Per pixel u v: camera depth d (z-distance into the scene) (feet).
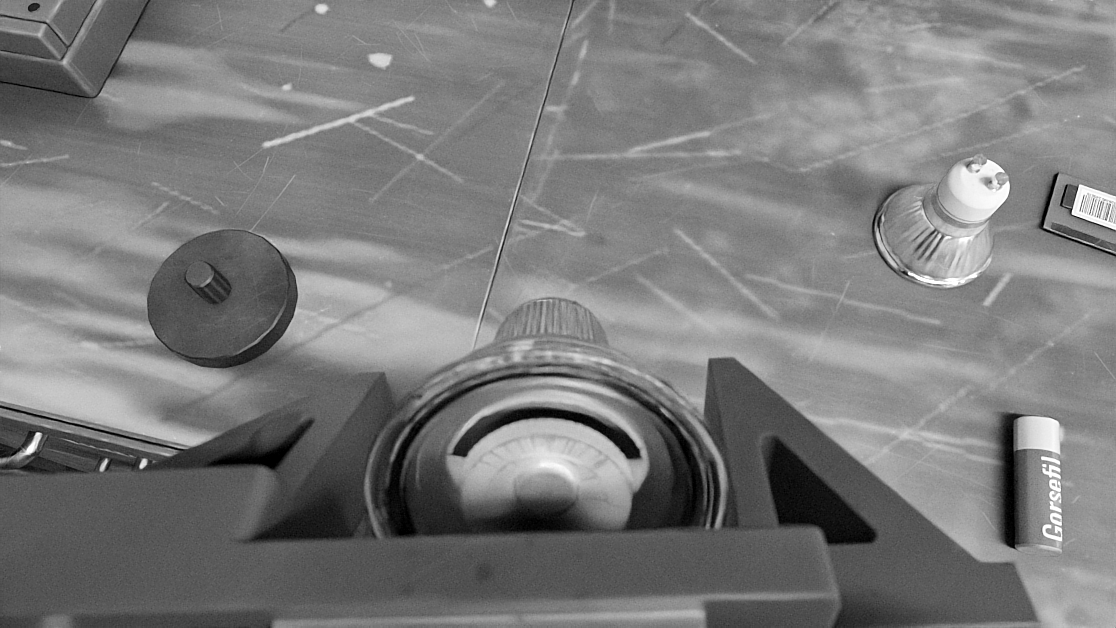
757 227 1.146
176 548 0.259
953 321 1.081
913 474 1.007
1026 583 0.954
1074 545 0.968
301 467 0.322
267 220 1.180
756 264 1.124
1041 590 0.951
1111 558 0.961
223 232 1.130
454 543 0.252
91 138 1.247
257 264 1.109
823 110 1.216
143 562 0.256
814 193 1.163
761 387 0.399
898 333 1.078
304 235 1.168
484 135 1.222
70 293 1.147
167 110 1.262
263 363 1.096
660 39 1.279
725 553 0.242
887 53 1.252
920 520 0.336
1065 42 1.247
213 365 1.082
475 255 1.146
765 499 0.350
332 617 0.245
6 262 1.170
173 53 1.305
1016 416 1.030
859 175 1.172
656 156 1.197
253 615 0.244
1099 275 1.099
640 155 1.198
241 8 1.335
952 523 0.983
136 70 1.294
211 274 1.040
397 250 1.153
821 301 1.099
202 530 0.263
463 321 1.108
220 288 1.065
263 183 1.205
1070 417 1.027
